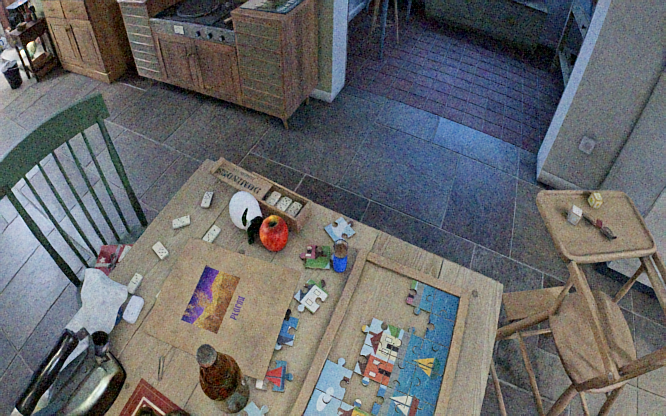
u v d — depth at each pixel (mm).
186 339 700
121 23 2672
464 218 1926
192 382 648
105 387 583
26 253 1693
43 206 951
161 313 730
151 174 2091
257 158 2182
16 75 2852
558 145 1932
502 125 2480
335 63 2399
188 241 844
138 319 721
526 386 1356
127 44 2818
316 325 734
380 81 2762
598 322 709
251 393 643
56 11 2496
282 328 721
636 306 1561
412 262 832
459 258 1765
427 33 3402
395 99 2610
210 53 2139
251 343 703
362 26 3428
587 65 1566
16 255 1680
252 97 2222
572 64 2768
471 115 2533
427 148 2277
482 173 2153
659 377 1304
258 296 770
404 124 2424
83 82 2846
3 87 2957
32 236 1770
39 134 880
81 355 606
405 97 2634
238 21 1886
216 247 839
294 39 1968
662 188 1208
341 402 630
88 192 1994
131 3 2128
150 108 2530
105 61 2661
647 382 1299
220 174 940
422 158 2216
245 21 1868
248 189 908
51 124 902
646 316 1519
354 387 651
